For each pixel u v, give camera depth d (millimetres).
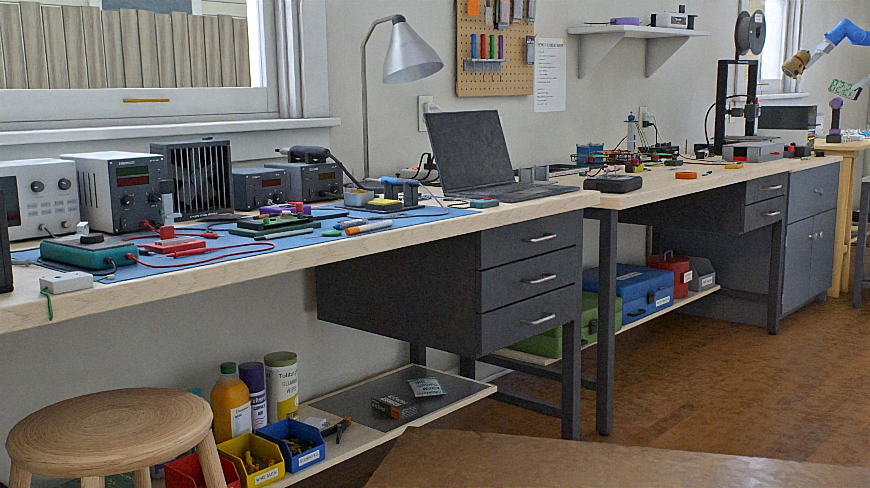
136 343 2104
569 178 3005
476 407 2932
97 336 2026
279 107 2425
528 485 1399
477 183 2341
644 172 3164
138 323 2102
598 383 2657
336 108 2508
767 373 3236
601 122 3635
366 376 2725
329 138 2500
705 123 3996
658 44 3815
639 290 3277
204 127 2130
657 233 4007
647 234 4059
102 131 1934
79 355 1998
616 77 3687
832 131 4420
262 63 2387
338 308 2377
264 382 2417
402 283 2196
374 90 2616
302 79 2392
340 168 2208
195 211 1935
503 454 1517
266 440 2038
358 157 2595
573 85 3442
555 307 2274
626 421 2795
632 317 3261
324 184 2173
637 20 3353
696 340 3657
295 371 2276
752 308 3861
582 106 3509
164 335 2160
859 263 4090
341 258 1629
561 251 2266
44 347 1935
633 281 3298
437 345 2145
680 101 4164
